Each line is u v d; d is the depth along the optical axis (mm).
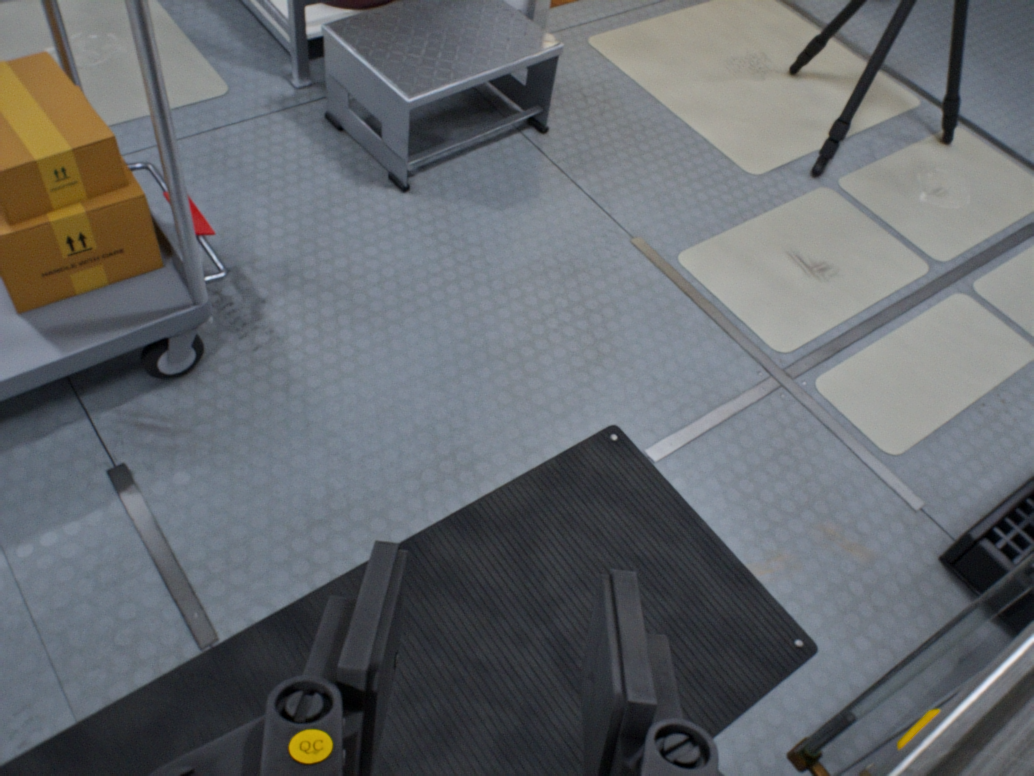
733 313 1747
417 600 1291
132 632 1214
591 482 1454
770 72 2318
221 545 1309
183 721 1147
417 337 1606
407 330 1613
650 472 1482
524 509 1408
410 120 2002
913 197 2056
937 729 364
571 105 2116
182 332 1391
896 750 691
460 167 1921
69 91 1301
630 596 179
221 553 1301
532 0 2172
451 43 1809
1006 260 1957
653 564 1375
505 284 1717
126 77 1966
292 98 1997
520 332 1645
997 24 2650
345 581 1294
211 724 1151
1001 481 1569
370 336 1594
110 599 1238
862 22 2553
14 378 1246
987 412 1667
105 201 1297
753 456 1534
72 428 1400
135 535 1302
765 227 1921
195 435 1420
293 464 1410
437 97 1718
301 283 1652
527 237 1809
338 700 148
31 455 1362
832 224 1957
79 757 1106
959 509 1519
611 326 1684
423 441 1468
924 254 1935
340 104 1894
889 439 1594
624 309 1716
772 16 2505
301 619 1251
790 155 2099
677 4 2483
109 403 1437
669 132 2098
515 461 1466
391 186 1854
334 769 135
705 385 1621
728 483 1492
